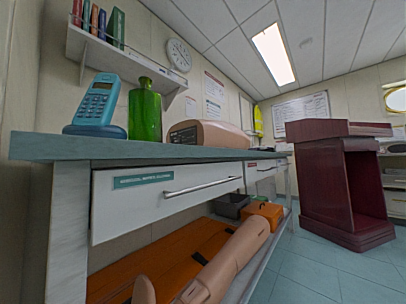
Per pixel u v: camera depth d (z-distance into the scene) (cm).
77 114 23.8
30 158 13.8
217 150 39.4
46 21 64.2
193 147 31.9
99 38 64.9
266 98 276.9
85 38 57.9
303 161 143.8
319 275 85.7
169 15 112.8
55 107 63.8
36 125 58.9
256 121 250.5
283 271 89.7
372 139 129.8
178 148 28.5
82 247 19.1
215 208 134.7
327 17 119.3
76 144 16.5
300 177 146.7
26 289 53.1
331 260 97.6
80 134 22.7
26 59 38.6
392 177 146.5
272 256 103.8
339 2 108.0
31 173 56.7
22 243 49.3
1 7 25.4
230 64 173.8
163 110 109.4
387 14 118.7
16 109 32.5
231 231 97.5
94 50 64.1
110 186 21.2
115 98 29.4
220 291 49.0
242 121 218.7
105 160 22.6
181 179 32.0
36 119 59.1
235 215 120.5
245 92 249.7
